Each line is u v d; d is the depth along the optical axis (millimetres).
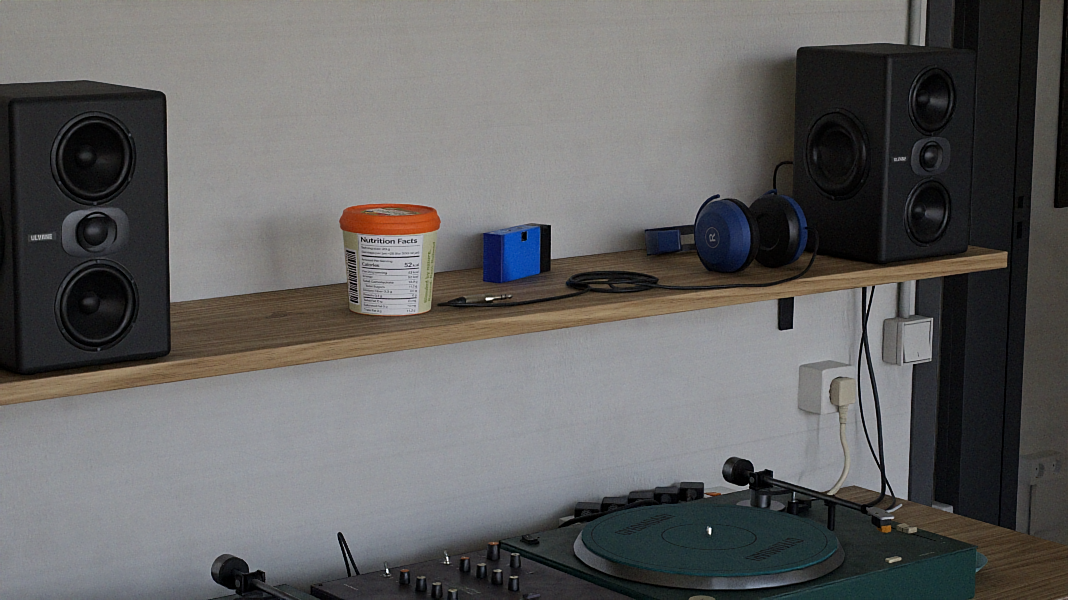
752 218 2886
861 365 3418
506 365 3004
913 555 2741
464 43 2889
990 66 5221
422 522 2956
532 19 2950
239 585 2468
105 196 2279
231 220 2718
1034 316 5832
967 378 5325
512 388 3016
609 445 3134
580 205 3043
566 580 2628
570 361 3070
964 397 5328
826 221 3051
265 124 2728
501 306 2661
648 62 3080
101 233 2278
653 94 3093
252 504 2792
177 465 2720
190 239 2687
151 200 2313
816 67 3037
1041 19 5686
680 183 3146
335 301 2691
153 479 2703
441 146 2890
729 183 3202
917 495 3525
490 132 2934
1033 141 5373
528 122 2969
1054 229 5831
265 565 2817
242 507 2784
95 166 2287
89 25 2569
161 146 2311
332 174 2796
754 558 2655
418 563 2689
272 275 2764
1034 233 5786
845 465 3317
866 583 2670
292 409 2809
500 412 3009
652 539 2729
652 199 3119
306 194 2777
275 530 2818
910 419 3502
